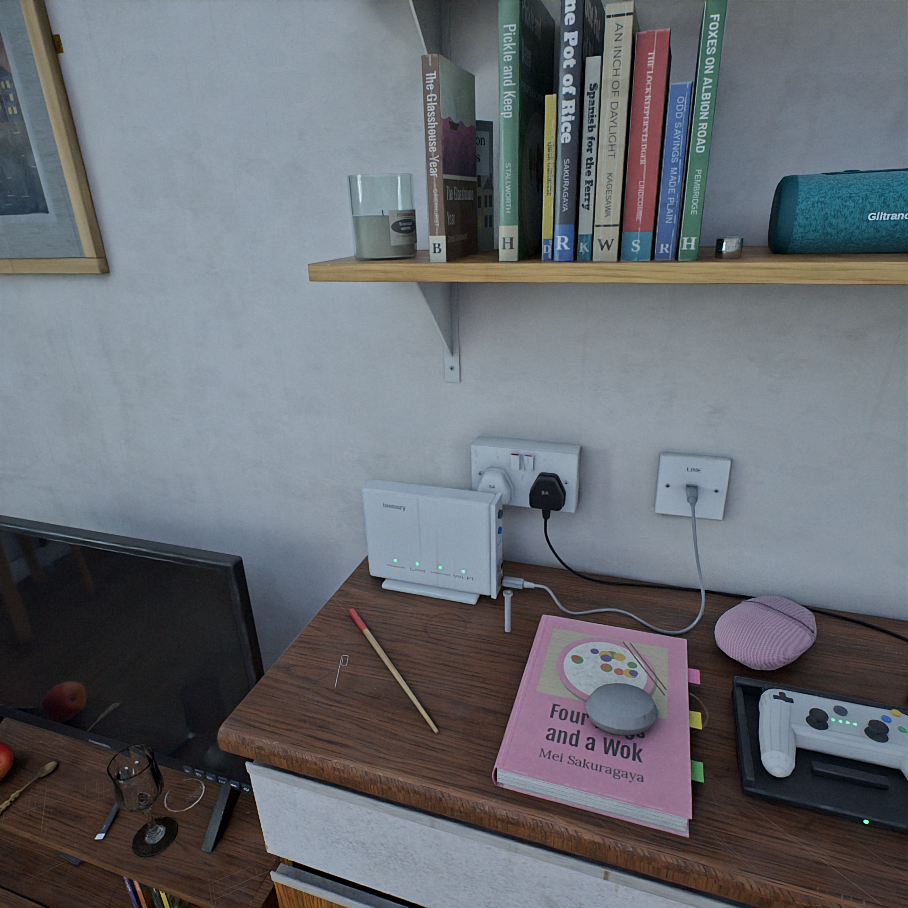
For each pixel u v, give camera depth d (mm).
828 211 529
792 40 598
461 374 845
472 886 620
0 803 1020
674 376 754
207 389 999
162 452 1086
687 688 631
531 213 624
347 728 627
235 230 873
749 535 799
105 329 1021
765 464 759
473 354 828
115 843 948
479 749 598
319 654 733
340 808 643
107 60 838
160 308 968
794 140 628
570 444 829
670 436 784
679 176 520
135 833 963
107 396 1078
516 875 591
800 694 600
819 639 729
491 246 739
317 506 1018
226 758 943
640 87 503
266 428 990
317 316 883
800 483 754
